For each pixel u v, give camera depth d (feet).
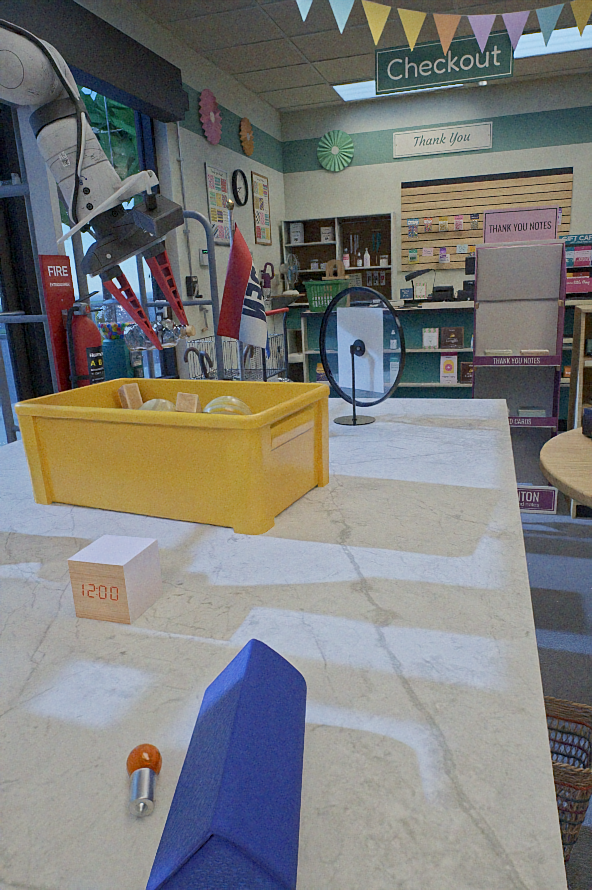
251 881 0.956
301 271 22.270
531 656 1.690
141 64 12.462
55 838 1.200
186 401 2.880
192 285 15.572
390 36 15.452
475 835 1.162
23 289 10.806
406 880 1.082
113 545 2.044
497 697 1.534
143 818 1.235
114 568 1.907
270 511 2.635
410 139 20.902
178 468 2.688
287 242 22.493
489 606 1.952
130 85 12.113
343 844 1.157
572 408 10.100
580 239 13.963
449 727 1.441
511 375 10.769
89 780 1.338
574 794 4.158
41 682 1.682
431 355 15.467
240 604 2.039
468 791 1.261
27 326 10.980
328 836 1.175
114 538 2.101
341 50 16.239
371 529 2.591
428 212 21.304
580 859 4.164
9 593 2.192
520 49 16.623
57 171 2.491
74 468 2.962
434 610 1.945
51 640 1.883
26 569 2.376
